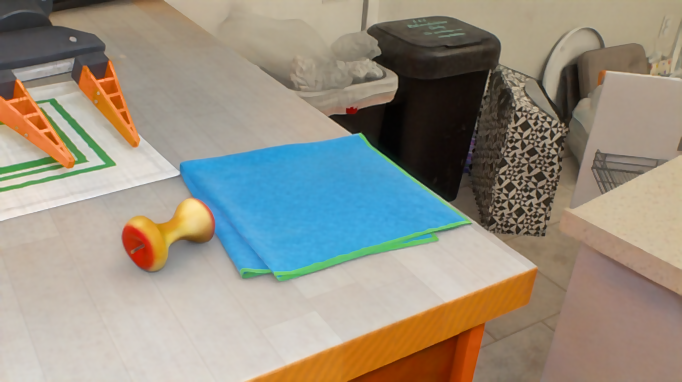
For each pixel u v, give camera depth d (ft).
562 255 7.163
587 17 9.835
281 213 1.806
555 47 9.620
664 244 3.470
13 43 1.710
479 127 8.130
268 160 2.051
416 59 6.591
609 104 6.230
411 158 7.256
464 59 6.799
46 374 1.284
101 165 1.988
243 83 2.638
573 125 8.921
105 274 1.557
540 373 5.626
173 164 2.033
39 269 1.557
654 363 3.989
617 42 10.500
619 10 10.162
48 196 1.822
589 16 9.849
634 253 3.384
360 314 1.493
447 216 1.853
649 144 6.368
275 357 1.362
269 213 1.802
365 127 6.761
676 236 3.545
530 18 9.196
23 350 1.334
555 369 4.597
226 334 1.410
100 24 3.167
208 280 1.562
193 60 2.826
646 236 3.526
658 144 6.357
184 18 3.336
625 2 10.151
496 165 7.106
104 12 3.337
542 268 6.934
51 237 1.669
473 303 1.609
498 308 1.681
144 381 1.284
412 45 6.662
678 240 3.512
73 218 1.748
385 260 1.676
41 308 1.443
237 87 2.598
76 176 1.924
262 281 1.572
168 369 1.315
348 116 6.559
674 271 3.245
